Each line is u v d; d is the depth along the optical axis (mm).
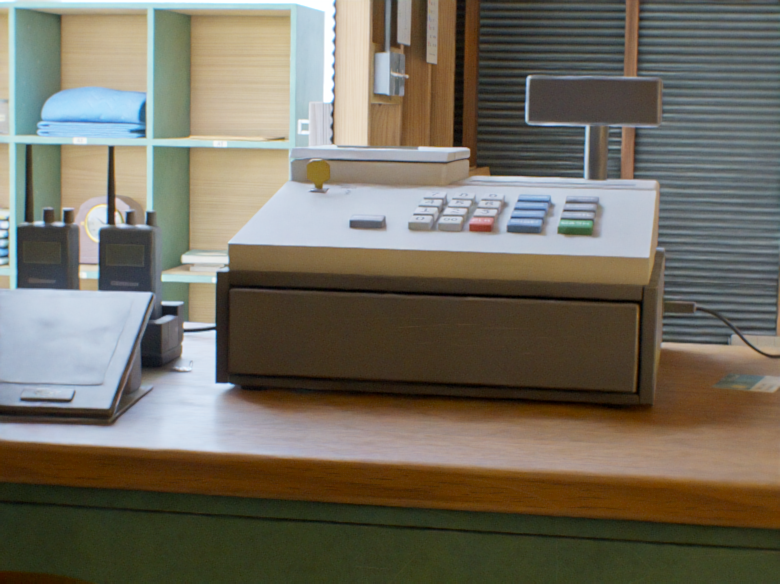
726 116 6407
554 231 1404
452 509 1128
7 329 1331
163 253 5844
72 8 5760
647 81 1633
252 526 1178
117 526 1196
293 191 1549
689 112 6435
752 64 6372
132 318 1344
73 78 6162
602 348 1322
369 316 1352
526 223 1403
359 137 4456
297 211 1480
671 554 1128
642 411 1332
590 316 1321
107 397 1249
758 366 1583
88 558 1202
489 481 1114
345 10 4427
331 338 1360
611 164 6504
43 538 1207
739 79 6390
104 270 1530
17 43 5753
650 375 1328
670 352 1666
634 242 1369
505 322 1333
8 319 1344
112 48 6124
